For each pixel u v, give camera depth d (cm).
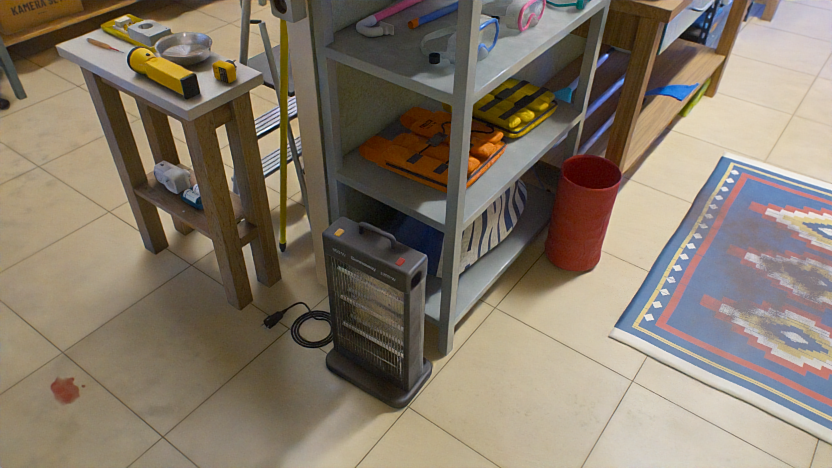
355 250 162.0
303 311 214.1
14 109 304.8
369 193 180.8
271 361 198.7
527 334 208.3
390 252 160.9
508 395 190.8
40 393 189.3
